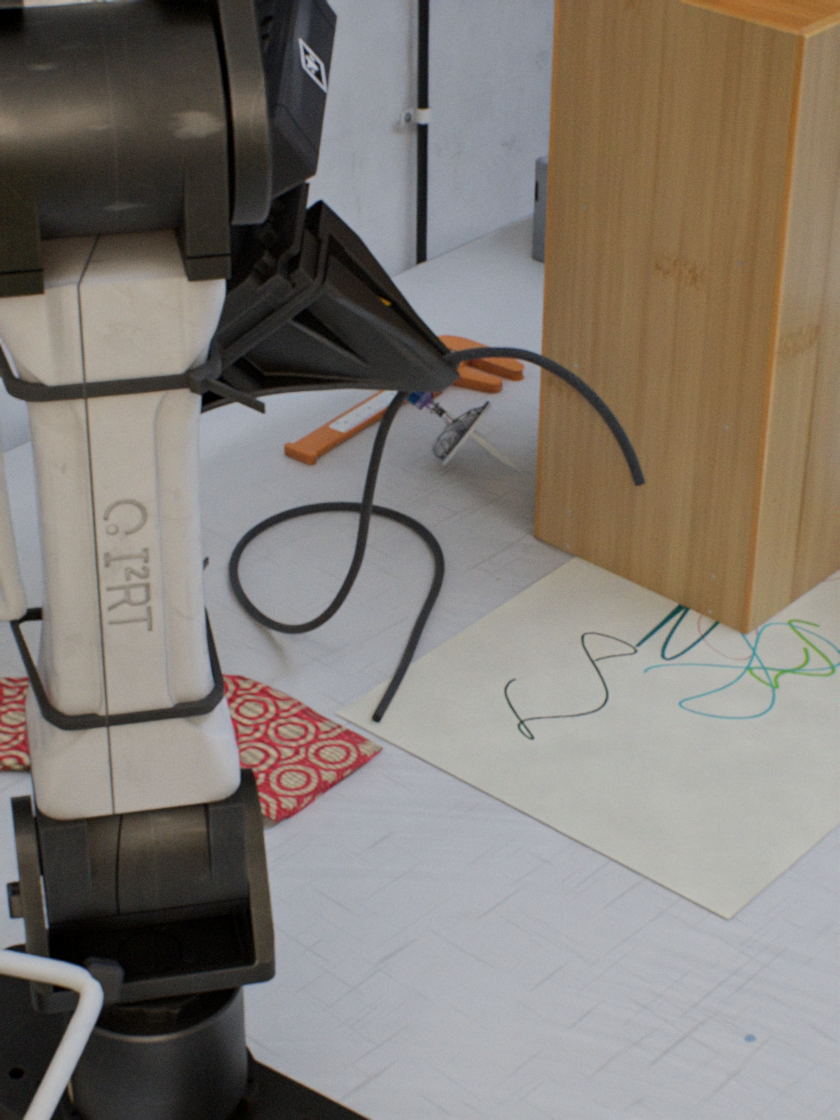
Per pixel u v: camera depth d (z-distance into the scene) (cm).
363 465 126.0
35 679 76.5
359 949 94.3
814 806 102.0
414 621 113.7
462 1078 88.4
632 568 116.2
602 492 115.5
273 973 81.7
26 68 63.2
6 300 66.2
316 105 88.4
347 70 137.0
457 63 143.9
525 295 143.1
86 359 67.6
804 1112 87.1
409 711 107.5
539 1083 88.2
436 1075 88.5
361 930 95.2
